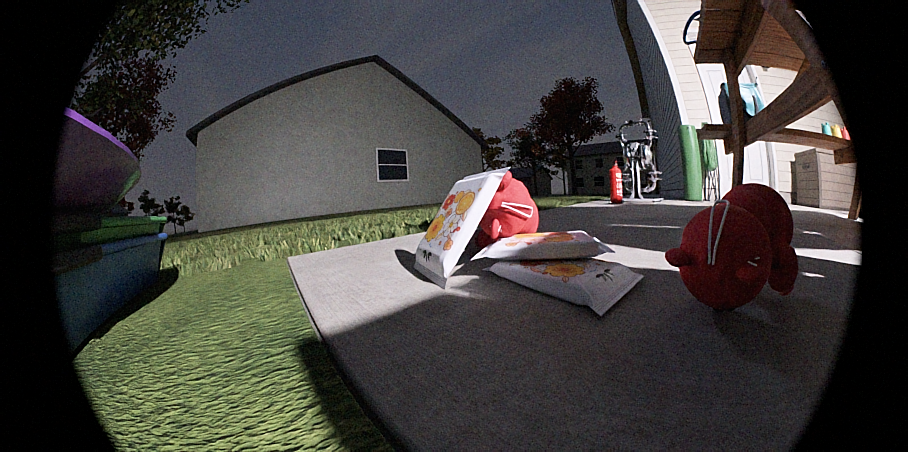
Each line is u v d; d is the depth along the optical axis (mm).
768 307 58
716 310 95
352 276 304
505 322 165
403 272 315
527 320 164
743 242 63
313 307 199
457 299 216
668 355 84
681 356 77
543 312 172
